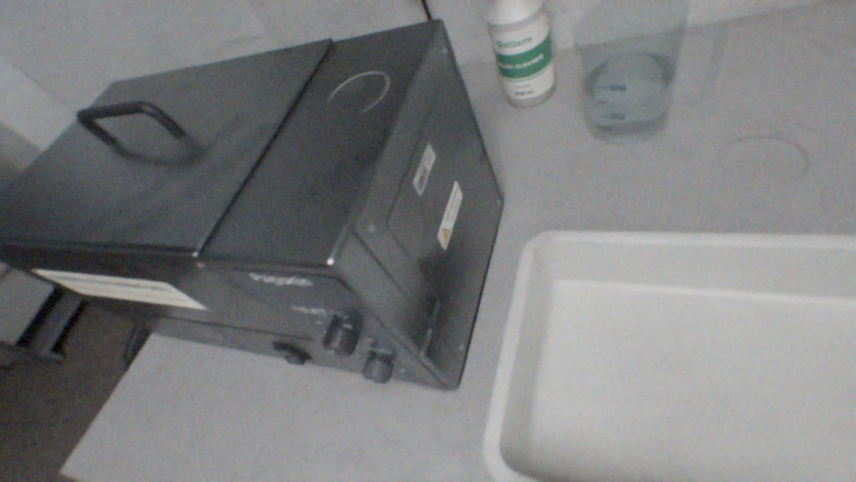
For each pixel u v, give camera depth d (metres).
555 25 0.642
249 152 0.328
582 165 0.527
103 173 0.396
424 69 0.324
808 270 0.333
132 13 0.957
